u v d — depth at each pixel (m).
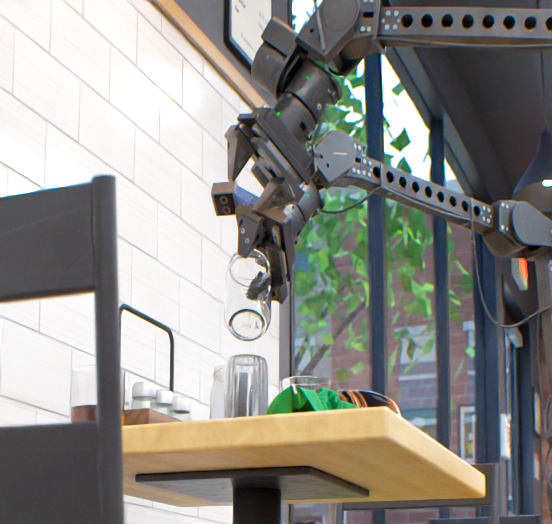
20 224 0.838
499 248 1.756
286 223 1.528
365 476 1.474
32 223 0.834
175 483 1.522
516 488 6.503
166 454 1.330
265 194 1.338
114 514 0.808
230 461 1.372
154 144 2.099
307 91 1.302
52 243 0.824
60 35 1.800
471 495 1.655
